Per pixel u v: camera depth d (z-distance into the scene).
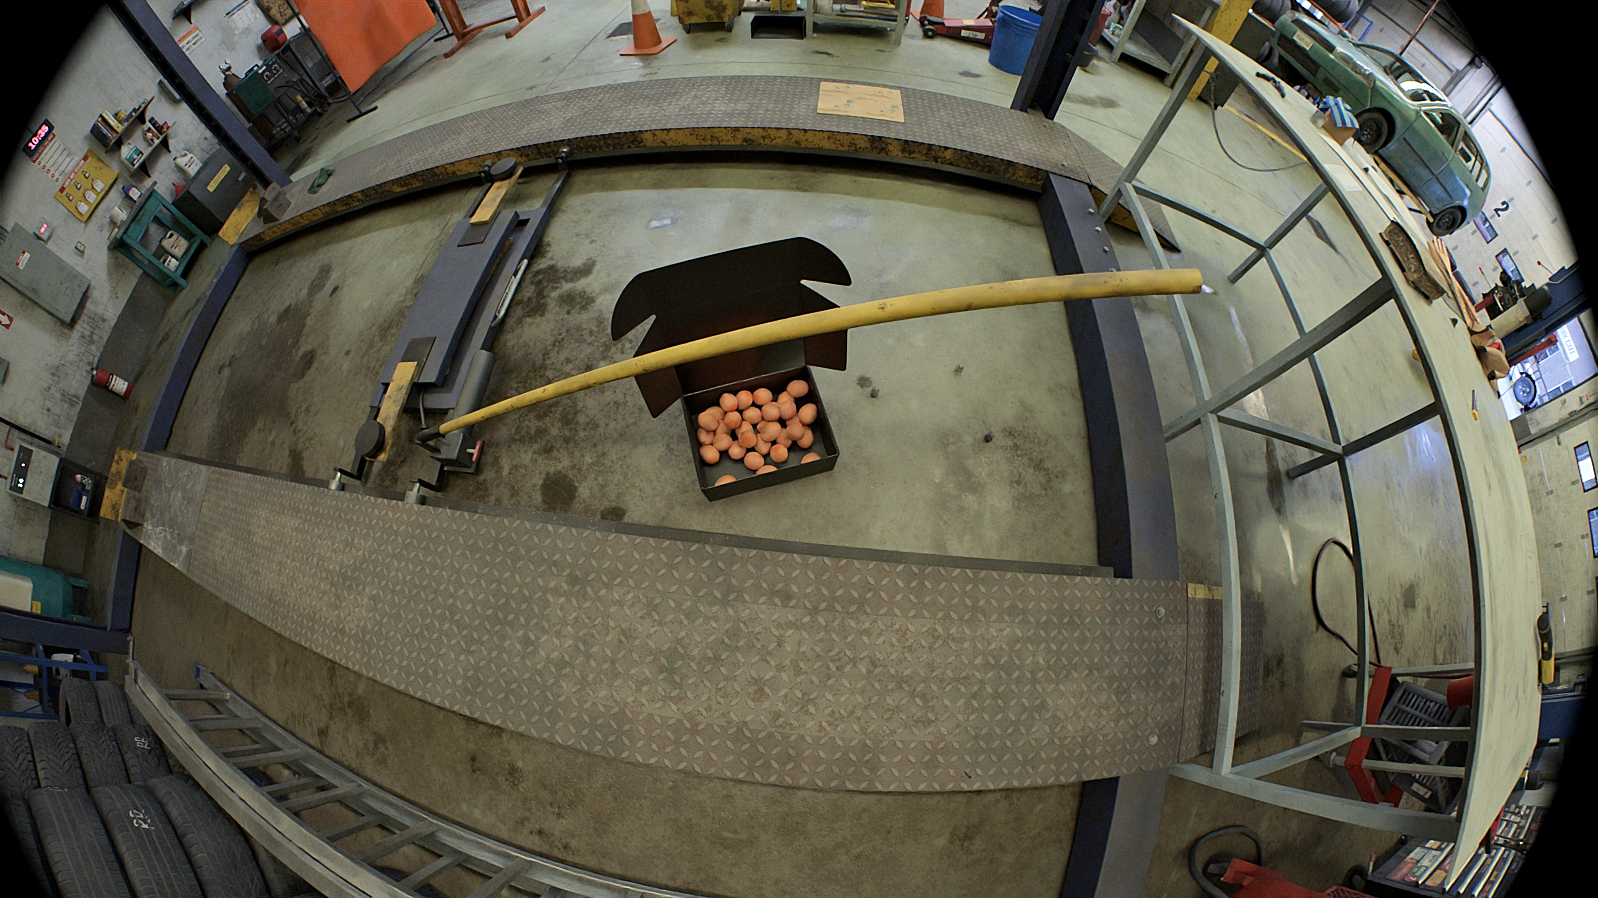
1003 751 0.811
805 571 0.926
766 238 1.388
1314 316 1.373
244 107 1.617
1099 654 0.856
